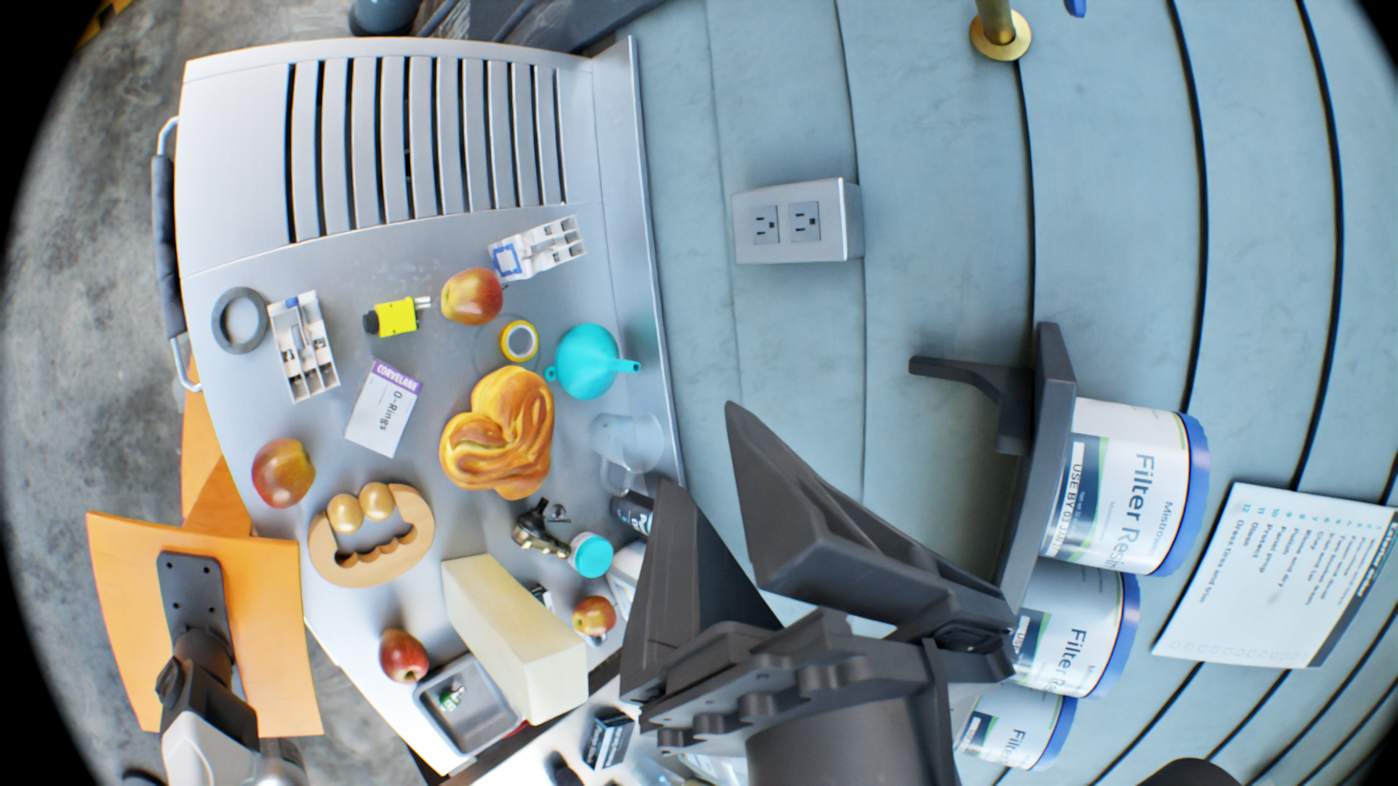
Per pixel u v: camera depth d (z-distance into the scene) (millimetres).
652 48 432
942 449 393
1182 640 249
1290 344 156
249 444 242
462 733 421
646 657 116
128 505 342
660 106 457
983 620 105
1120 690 308
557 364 515
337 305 305
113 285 282
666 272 534
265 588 226
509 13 534
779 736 88
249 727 123
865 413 439
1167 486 164
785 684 85
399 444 374
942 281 346
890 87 307
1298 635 143
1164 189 204
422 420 394
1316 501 141
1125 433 191
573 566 559
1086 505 194
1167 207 208
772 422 506
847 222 334
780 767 81
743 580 162
